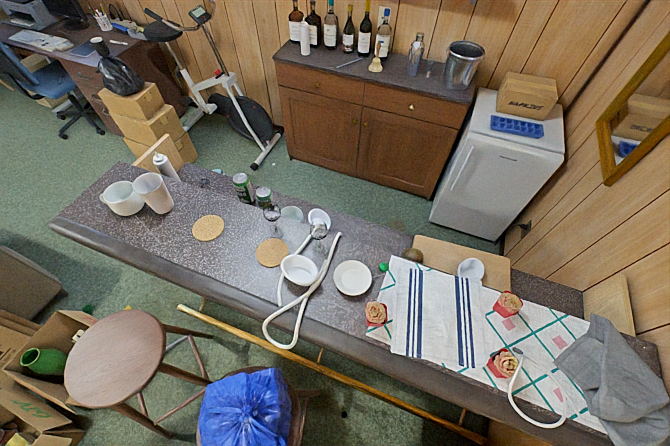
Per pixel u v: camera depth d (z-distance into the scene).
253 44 2.310
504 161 1.664
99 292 1.978
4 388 1.480
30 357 1.529
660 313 0.832
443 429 1.584
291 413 0.990
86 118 2.822
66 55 2.212
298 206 1.319
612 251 1.090
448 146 1.961
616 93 1.397
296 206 1.319
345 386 1.690
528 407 0.723
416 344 0.798
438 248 1.184
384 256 0.949
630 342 0.811
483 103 1.796
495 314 0.847
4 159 2.648
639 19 1.411
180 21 2.394
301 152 2.526
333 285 0.892
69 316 1.596
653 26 1.288
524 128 1.632
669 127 0.992
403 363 0.767
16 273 1.609
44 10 2.402
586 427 0.702
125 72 1.998
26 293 1.683
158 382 1.689
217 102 2.585
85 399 1.004
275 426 0.825
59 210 2.346
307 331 0.810
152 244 0.962
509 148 1.596
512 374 0.707
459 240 2.240
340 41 2.048
